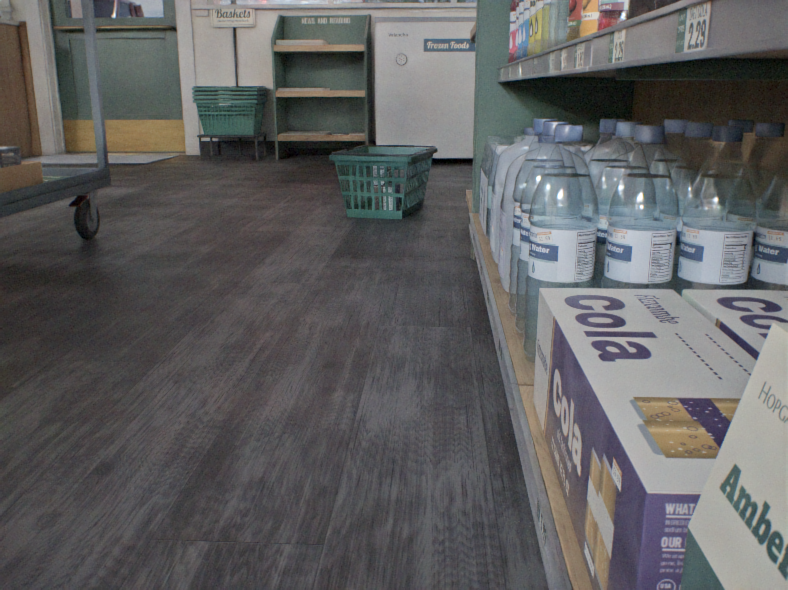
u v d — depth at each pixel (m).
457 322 1.491
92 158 5.013
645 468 0.395
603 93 1.893
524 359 0.914
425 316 1.531
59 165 4.614
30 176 1.981
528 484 0.682
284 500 0.845
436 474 0.903
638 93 1.845
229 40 5.096
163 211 2.854
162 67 5.278
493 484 0.879
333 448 0.968
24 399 1.121
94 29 2.231
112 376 1.211
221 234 2.398
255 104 4.882
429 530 0.788
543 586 0.698
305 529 0.790
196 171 4.248
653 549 0.380
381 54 4.436
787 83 1.054
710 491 0.292
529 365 0.894
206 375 1.216
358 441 0.988
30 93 5.250
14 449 0.964
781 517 0.241
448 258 2.055
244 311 1.566
